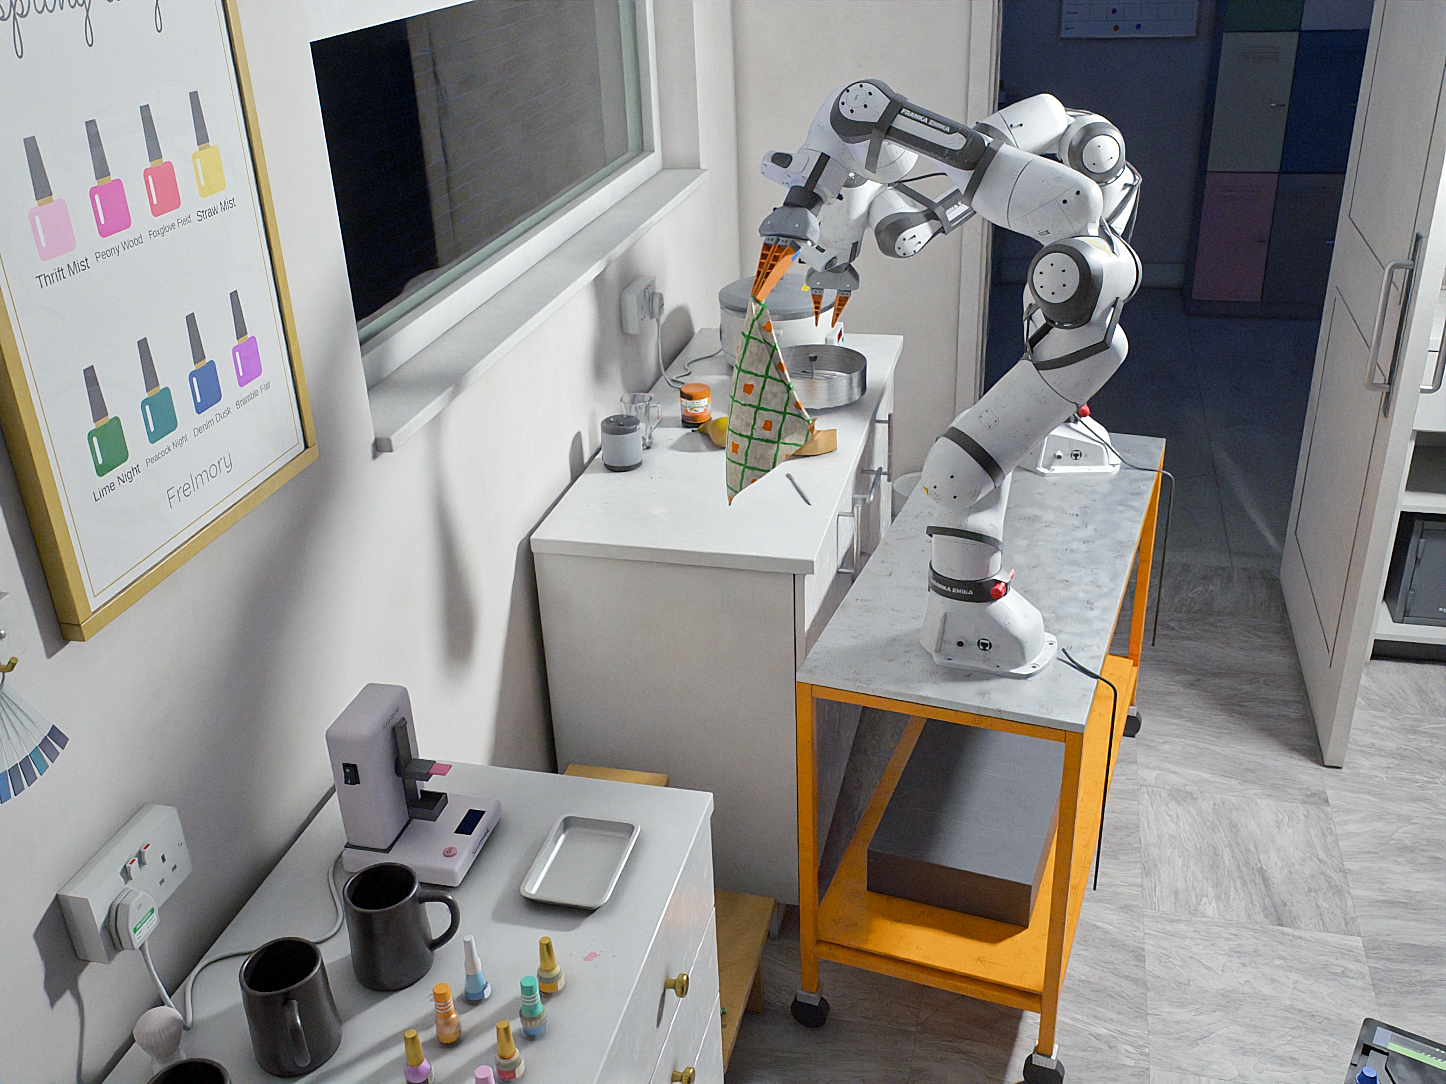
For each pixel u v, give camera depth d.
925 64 3.591
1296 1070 2.409
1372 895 2.796
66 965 1.361
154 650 1.460
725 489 2.595
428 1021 1.453
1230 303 6.152
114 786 1.413
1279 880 2.847
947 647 2.206
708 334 3.441
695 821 1.737
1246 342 5.864
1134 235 6.555
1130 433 5.016
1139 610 3.165
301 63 1.651
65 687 1.330
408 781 1.662
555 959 1.470
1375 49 3.204
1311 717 3.366
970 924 2.455
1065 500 2.729
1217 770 3.190
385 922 1.452
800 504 2.523
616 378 2.921
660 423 2.911
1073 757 2.065
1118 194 2.614
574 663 2.556
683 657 2.490
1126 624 3.798
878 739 3.353
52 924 1.337
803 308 3.060
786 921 2.794
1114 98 6.304
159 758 1.482
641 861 1.671
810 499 2.541
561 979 1.474
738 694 2.497
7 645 1.229
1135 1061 2.440
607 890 1.600
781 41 3.653
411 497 2.022
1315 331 5.959
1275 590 3.937
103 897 1.352
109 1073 1.439
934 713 2.128
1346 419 3.230
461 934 1.569
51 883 1.331
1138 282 1.974
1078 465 2.847
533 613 2.546
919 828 2.544
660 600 2.446
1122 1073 2.417
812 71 3.668
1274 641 3.689
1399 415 2.783
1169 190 6.426
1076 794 2.092
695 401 2.849
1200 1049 2.459
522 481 2.444
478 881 1.650
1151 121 6.310
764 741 2.531
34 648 1.285
